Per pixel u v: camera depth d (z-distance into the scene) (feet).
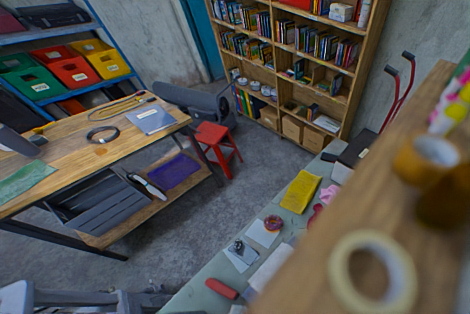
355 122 5.923
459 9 3.193
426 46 3.751
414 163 0.877
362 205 0.876
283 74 5.386
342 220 0.821
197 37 8.074
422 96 1.544
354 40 4.378
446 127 1.067
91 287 4.227
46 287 4.152
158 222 5.216
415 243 0.791
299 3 3.962
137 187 4.853
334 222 0.812
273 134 7.770
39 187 2.734
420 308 0.653
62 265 4.419
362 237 0.697
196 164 5.333
